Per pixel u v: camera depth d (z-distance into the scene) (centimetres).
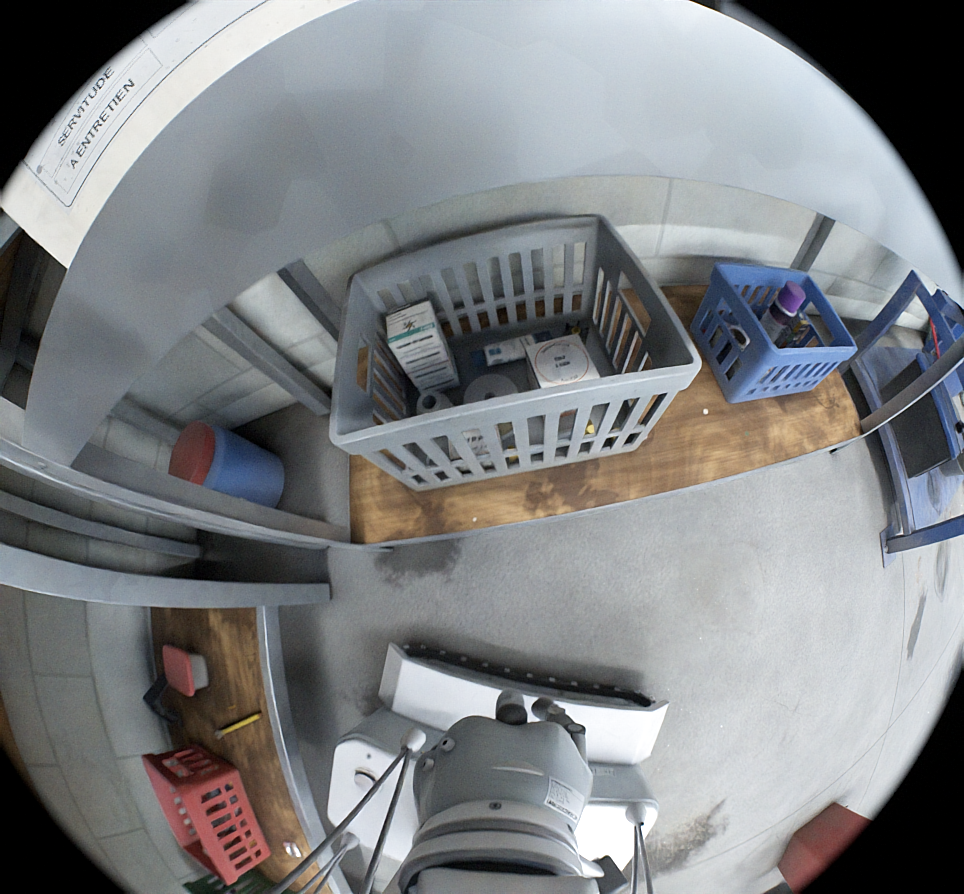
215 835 19.1
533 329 56.4
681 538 50.3
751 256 40.9
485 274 43.9
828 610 33.6
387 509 53.3
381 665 56.5
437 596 58.5
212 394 70.2
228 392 71.4
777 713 30.9
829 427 35.3
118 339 5.2
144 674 45.6
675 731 38.4
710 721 36.6
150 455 66.9
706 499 50.8
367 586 62.4
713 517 49.4
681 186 31.1
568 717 15.9
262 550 71.8
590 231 36.1
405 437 31.4
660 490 43.3
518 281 54.8
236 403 76.9
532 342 54.6
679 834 26.4
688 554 49.0
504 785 7.5
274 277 44.3
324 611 62.9
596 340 52.6
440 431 31.1
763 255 39.4
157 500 18.1
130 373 6.6
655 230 41.2
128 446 58.8
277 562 69.6
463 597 57.3
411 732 29.5
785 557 41.8
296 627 63.2
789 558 41.4
